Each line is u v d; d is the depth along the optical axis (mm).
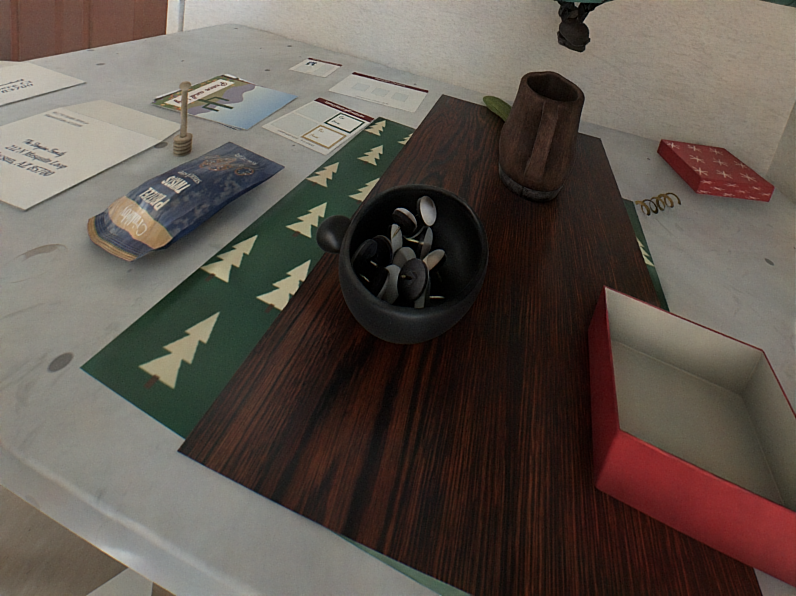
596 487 217
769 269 451
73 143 401
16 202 315
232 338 258
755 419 266
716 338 289
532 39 824
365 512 189
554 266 388
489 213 448
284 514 182
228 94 583
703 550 198
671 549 197
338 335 275
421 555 178
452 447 224
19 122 412
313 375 246
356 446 215
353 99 669
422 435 227
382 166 495
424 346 281
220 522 174
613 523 204
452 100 758
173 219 309
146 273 288
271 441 209
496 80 852
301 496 189
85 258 287
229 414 216
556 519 201
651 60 782
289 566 166
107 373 221
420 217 352
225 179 361
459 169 525
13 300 245
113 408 206
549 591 174
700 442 250
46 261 276
